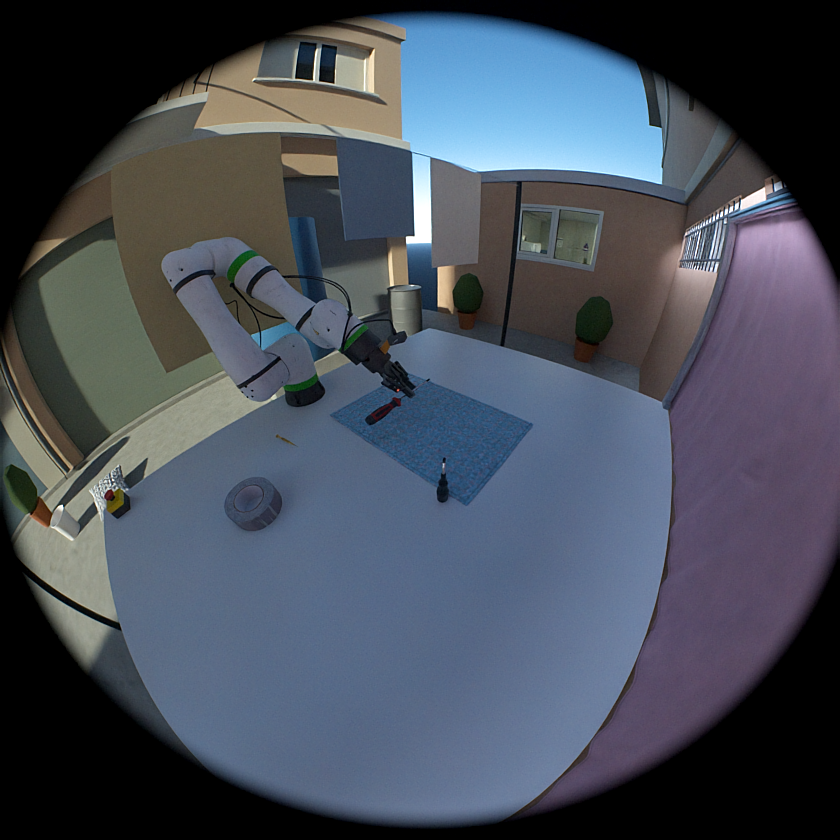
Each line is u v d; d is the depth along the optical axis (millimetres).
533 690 254
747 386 332
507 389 934
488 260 3479
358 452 694
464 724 218
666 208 1602
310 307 670
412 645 333
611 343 3026
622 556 425
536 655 304
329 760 146
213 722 143
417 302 3250
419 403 864
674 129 1163
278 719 195
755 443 263
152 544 416
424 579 429
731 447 343
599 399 881
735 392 377
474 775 131
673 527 443
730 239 369
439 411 827
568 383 971
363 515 541
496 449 689
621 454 656
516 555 459
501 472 630
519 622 355
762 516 184
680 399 730
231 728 148
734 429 346
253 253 577
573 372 1046
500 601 389
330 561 453
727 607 156
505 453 676
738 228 321
